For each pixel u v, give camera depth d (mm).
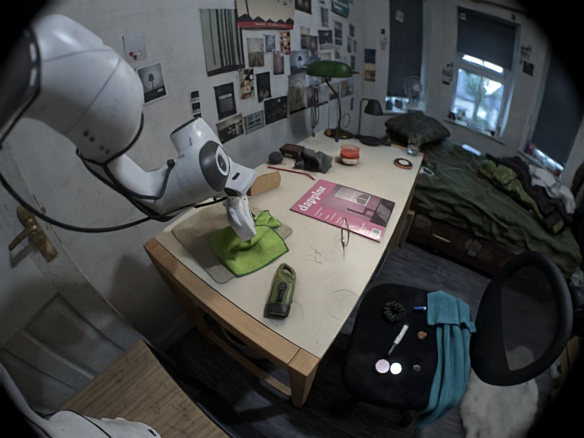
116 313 648
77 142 177
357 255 596
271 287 536
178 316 1106
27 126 313
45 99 107
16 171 272
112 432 194
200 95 782
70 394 472
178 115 746
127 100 185
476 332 572
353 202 760
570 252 676
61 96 119
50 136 390
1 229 262
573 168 948
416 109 2052
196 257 610
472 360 518
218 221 721
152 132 690
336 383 945
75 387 494
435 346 593
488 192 1159
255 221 645
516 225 953
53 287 425
